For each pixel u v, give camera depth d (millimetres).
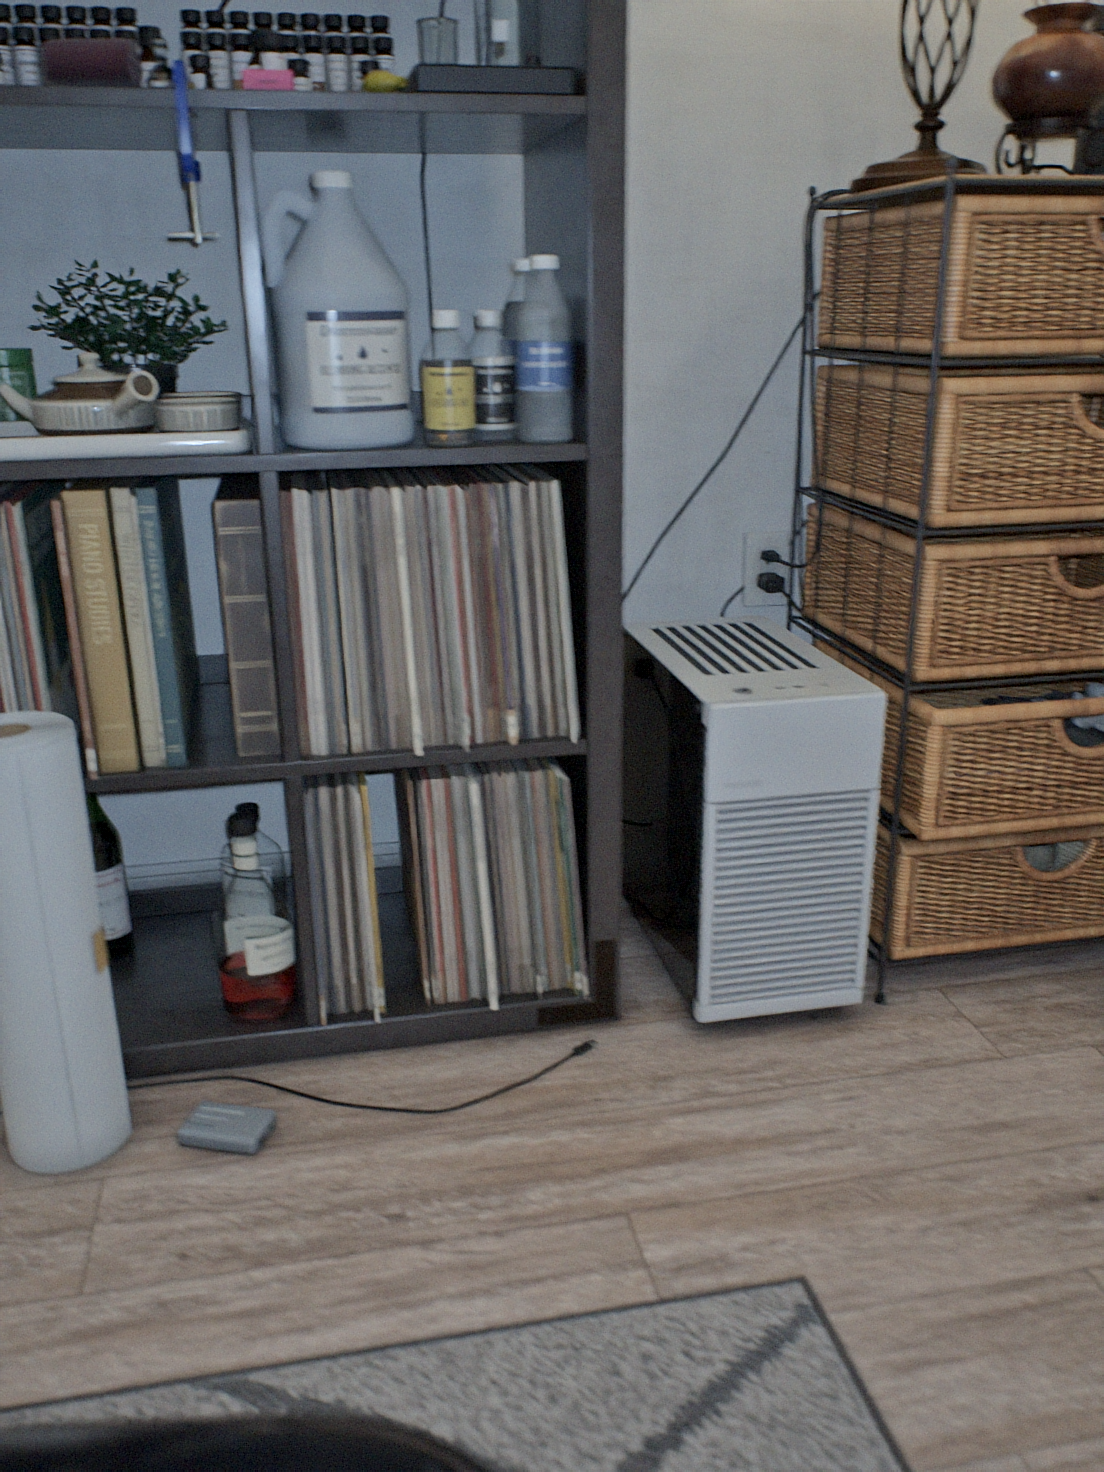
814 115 1759
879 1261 1269
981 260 1432
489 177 1700
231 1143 1432
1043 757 1608
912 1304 1214
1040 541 1562
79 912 1341
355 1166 1417
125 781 1455
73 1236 1315
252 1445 588
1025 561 1562
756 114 1743
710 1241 1298
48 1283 1252
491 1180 1392
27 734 1294
